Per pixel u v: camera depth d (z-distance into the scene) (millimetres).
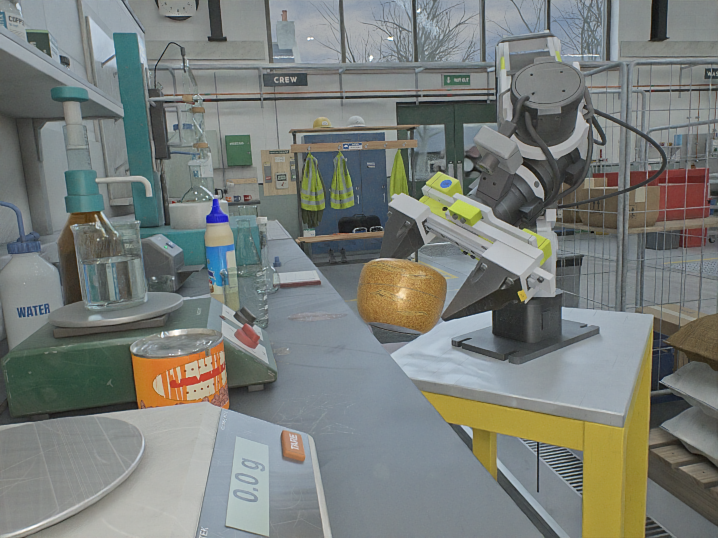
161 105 1624
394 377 601
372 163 7810
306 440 412
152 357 464
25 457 312
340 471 413
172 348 494
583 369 688
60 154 1528
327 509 366
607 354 738
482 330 848
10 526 247
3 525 248
